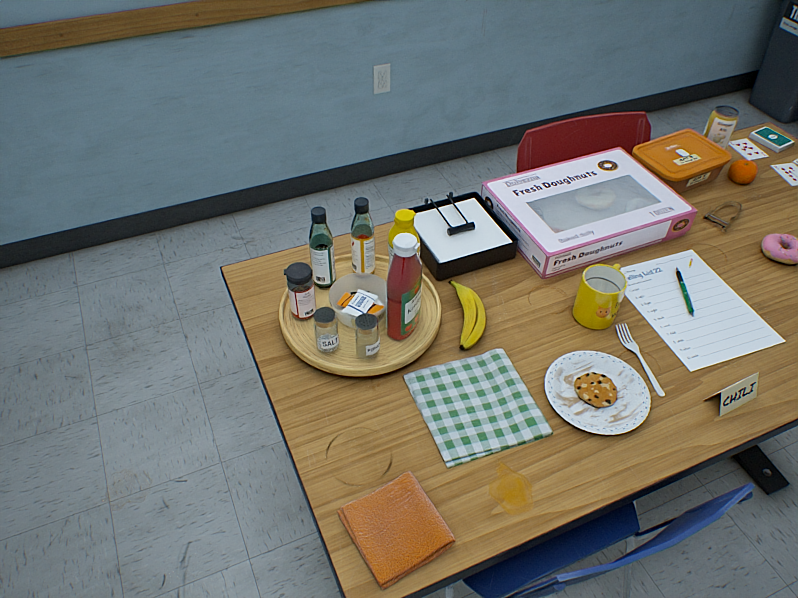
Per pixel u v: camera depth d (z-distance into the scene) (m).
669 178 1.496
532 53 2.760
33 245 2.401
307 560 1.673
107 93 2.157
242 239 2.551
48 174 2.254
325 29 2.318
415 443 1.062
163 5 2.043
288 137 2.545
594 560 1.687
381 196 2.763
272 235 2.572
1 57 1.962
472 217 1.412
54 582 1.623
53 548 1.683
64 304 2.289
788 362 1.197
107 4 1.985
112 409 1.986
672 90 3.259
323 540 0.946
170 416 1.972
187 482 1.820
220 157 2.481
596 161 1.525
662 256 1.397
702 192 1.563
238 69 2.285
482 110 2.852
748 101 3.383
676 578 1.658
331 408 1.107
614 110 3.184
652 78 3.151
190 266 2.438
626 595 1.499
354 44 2.401
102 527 1.725
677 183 1.531
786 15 3.036
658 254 1.401
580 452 1.056
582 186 1.454
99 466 1.850
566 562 1.228
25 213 2.312
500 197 1.420
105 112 2.195
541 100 2.954
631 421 1.085
